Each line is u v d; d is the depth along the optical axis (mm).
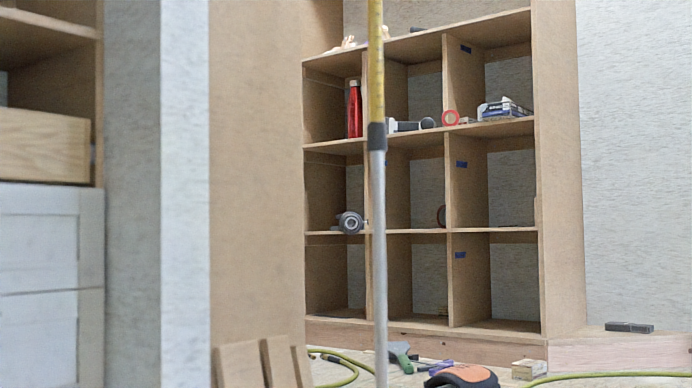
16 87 1656
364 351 2586
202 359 1378
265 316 1534
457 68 2592
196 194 1386
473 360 2340
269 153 1569
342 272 3182
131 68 1394
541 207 2220
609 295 2465
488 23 2427
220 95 1458
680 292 2319
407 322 2653
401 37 2601
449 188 2500
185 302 1351
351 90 2839
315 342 2785
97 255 1398
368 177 2740
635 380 2048
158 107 1333
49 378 1313
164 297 1312
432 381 1905
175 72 1358
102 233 1409
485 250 2707
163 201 1320
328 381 2102
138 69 1379
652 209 2384
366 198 2735
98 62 1443
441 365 2218
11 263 1257
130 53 1398
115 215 1412
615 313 2449
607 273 2472
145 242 1344
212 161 1431
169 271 1324
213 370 1406
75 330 1360
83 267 1372
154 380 1311
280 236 1585
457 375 1880
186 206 1364
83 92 1466
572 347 2193
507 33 2553
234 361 1419
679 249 2325
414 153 2983
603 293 2478
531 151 2668
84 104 1462
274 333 1554
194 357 1362
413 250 2992
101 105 1444
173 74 1354
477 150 2693
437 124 2938
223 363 1395
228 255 1454
